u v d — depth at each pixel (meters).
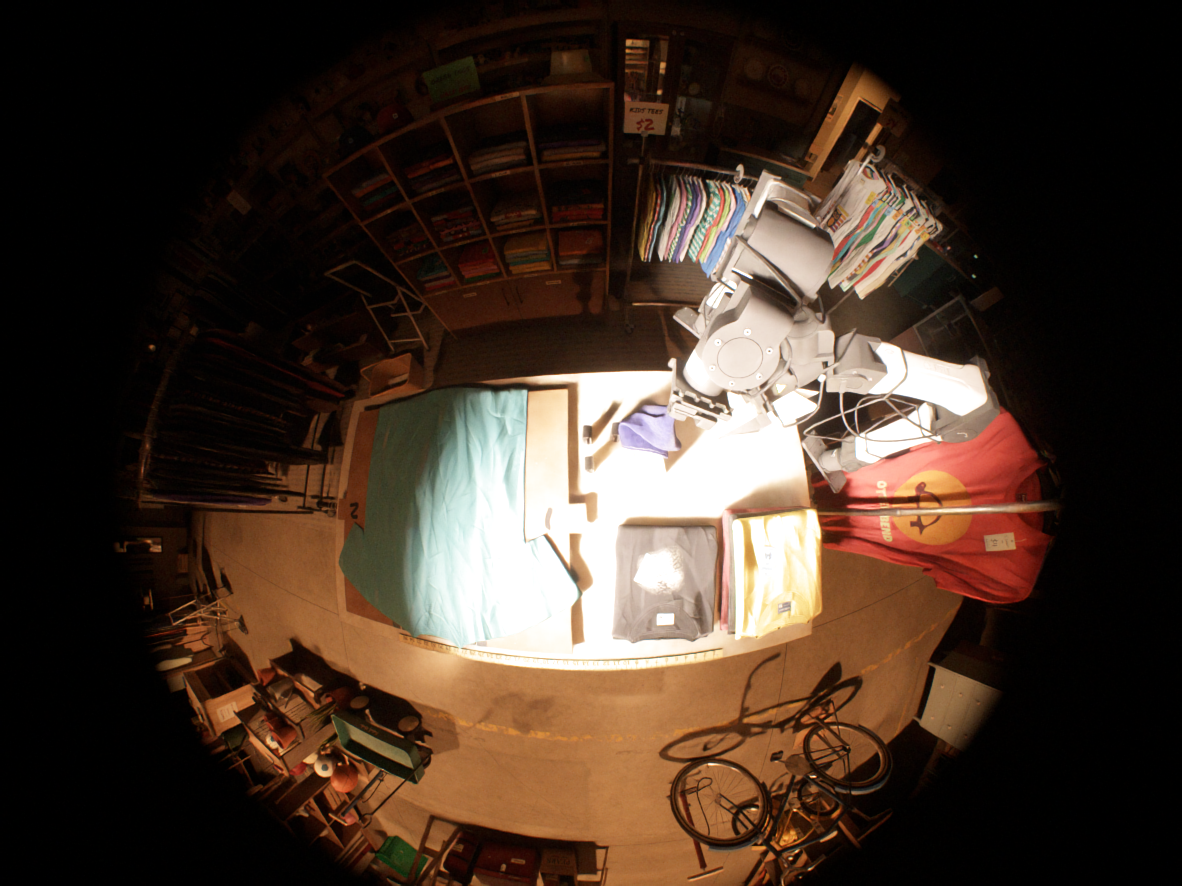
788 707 0.988
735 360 0.148
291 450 1.129
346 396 1.687
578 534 0.517
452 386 0.615
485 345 1.672
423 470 0.538
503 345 1.660
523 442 0.540
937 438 0.193
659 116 0.446
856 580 1.146
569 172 0.819
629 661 0.446
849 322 1.599
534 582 0.473
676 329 1.615
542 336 1.656
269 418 0.913
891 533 0.406
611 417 0.570
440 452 0.546
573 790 0.937
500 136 0.570
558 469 0.526
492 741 1.060
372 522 0.518
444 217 0.783
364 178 0.534
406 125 0.372
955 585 0.198
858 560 1.176
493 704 1.134
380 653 1.216
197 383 0.496
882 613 1.049
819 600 0.378
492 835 0.763
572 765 1.002
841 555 1.201
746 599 0.396
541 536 0.494
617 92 0.746
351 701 0.997
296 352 1.949
